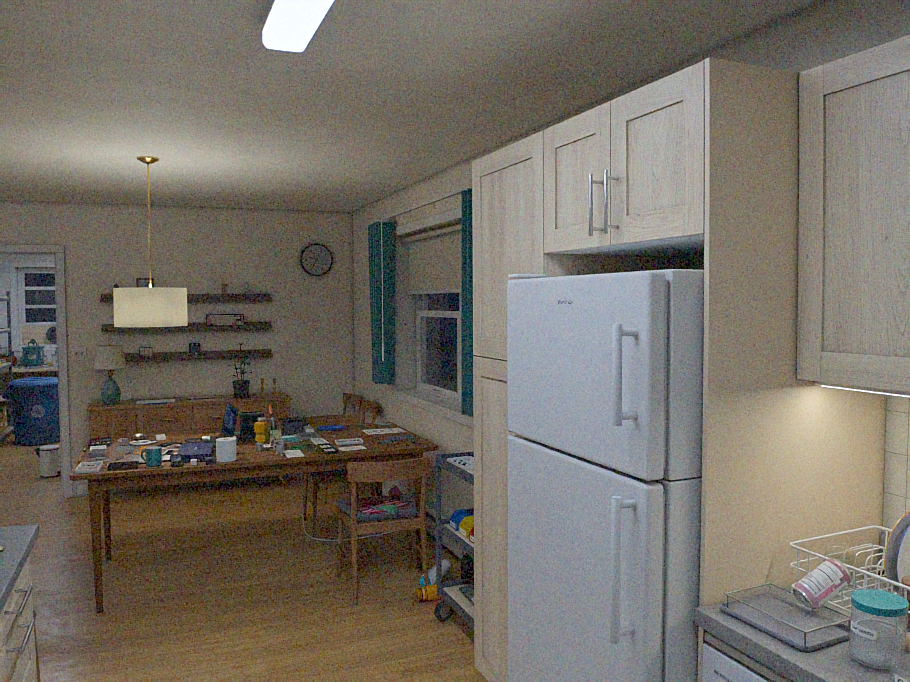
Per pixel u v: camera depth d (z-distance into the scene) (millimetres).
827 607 1552
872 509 1878
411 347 5786
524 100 3073
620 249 2161
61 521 5383
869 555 1882
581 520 1897
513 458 2252
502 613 2693
